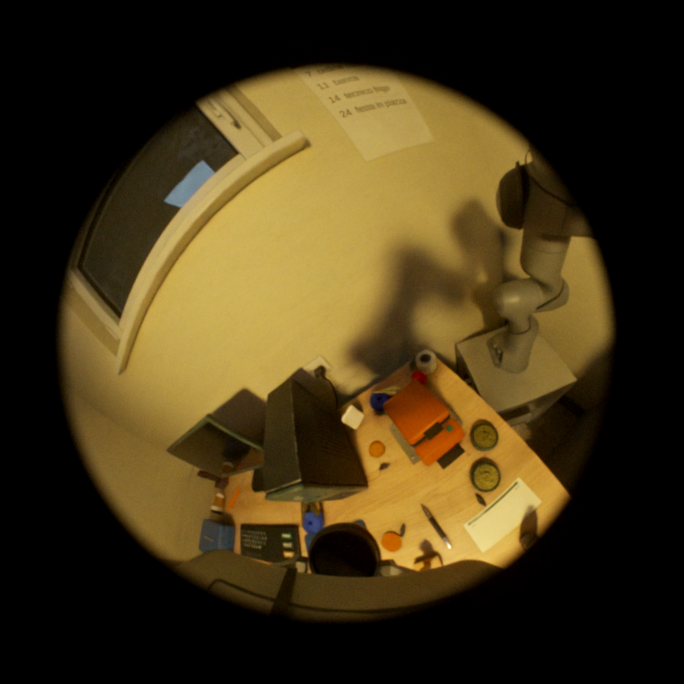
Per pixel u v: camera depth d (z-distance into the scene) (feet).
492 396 1.425
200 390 1.647
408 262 1.459
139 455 1.617
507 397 1.286
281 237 1.107
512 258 1.502
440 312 1.909
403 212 1.174
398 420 1.125
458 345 2.193
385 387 1.864
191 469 2.505
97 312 0.814
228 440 1.183
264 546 0.954
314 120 0.596
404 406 1.177
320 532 0.291
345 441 1.478
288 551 0.858
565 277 0.829
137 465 1.455
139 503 1.011
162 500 1.441
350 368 2.018
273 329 1.510
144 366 1.250
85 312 0.699
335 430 1.472
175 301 1.083
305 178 0.887
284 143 0.604
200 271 1.045
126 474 1.143
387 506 0.947
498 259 1.667
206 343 1.384
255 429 2.277
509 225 0.475
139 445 1.738
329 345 1.763
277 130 0.598
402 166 0.919
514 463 0.613
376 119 0.626
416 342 2.077
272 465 0.828
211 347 1.421
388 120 0.632
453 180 1.010
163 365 1.335
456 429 0.917
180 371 1.442
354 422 1.634
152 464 1.762
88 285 0.656
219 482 1.949
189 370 1.471
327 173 0.894
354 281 1.454
